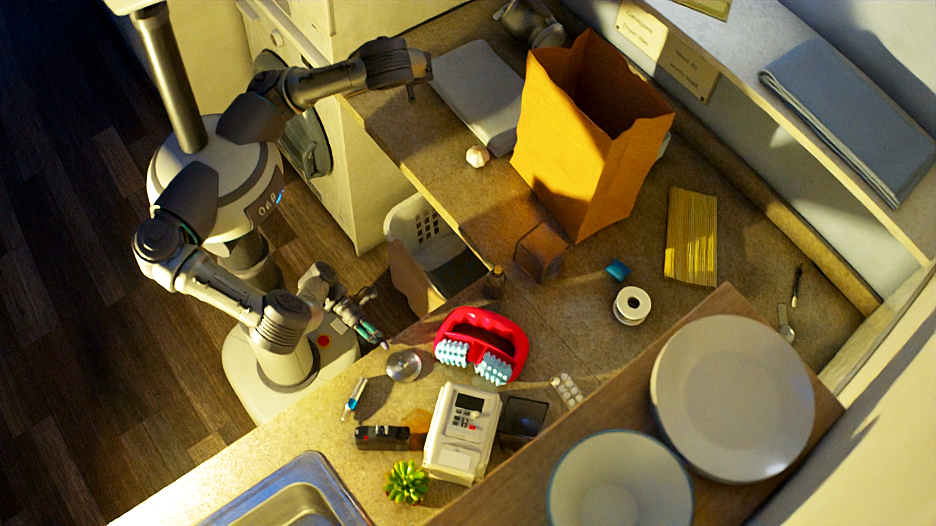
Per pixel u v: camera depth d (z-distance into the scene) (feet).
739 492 2.410
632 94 4.581
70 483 6.807
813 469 2.176
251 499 4.104
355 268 8.325
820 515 1.598
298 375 6.532
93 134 9.108
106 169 8.829
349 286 8.206
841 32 3.982
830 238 4.979
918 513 1.019
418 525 4.108
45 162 8.842
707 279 5.017
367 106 5.658
